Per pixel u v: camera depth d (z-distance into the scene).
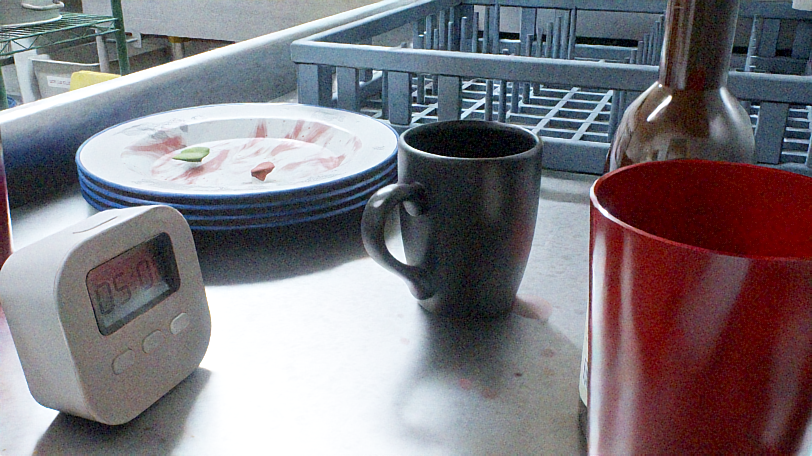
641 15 1.264
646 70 0.678
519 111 0.917
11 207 0.647
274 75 0.984
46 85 3.492
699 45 0.303
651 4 1.115
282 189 0.563
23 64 3.521
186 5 3.047
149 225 0.396
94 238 0.365
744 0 1.074
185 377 0.422
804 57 1.072
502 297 0.477
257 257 0.565
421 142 0.495
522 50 1.207
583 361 0.372
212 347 0.454
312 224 0.620
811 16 1.049
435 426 0.388
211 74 0.866
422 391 0.415
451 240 0.451
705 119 0.305
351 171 0.602
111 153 0.648
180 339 0.418
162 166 0.672
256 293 0.515
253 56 0.938
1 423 0.390
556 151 0.732
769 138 0.661
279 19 2.920
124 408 0.385
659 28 1.037
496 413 0.398
